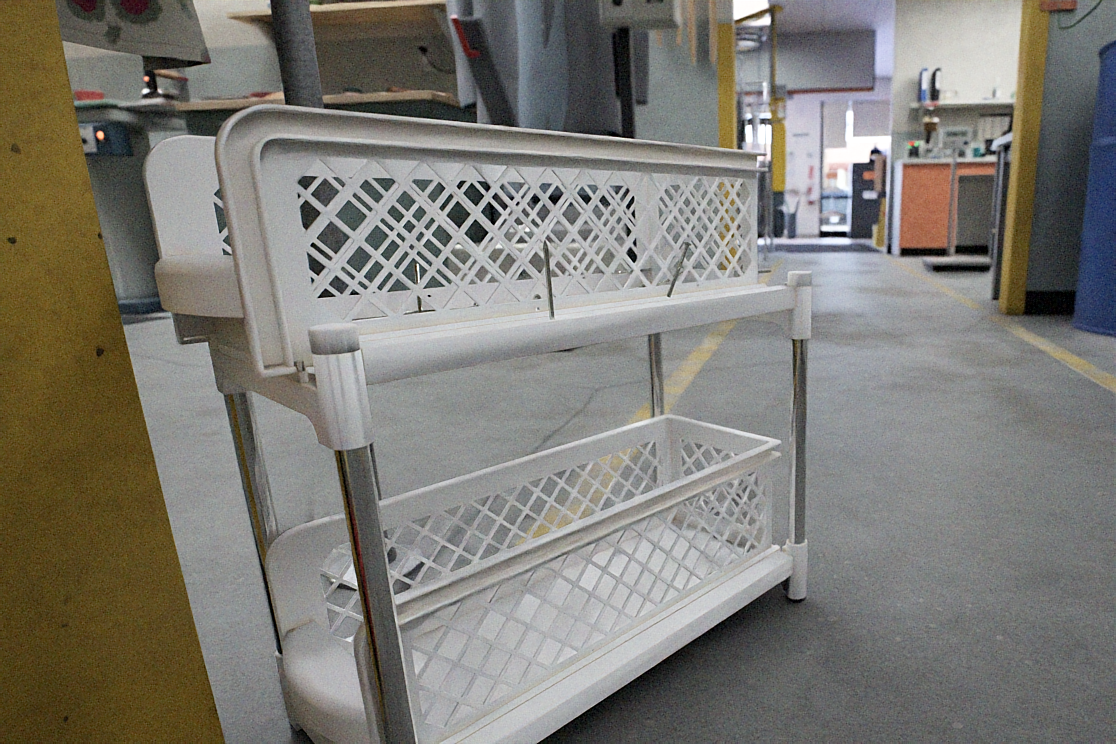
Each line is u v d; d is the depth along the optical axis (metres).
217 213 2.880
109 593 0.355
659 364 0.737
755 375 1.651
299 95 0.611
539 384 1.588
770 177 7.235
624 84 2.112
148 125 2.930
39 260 0.319
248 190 0.302
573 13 2.213
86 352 0.342
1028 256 2.552
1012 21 6.462
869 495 0.929
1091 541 0.787
